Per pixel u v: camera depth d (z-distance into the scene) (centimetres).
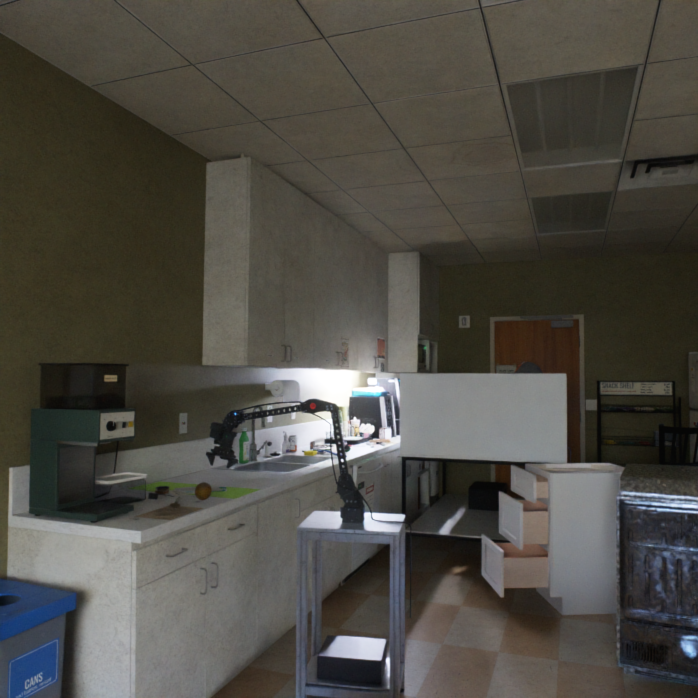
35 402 249.3
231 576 274.5
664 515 292.5
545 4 214.9
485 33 234.1
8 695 184.1
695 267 623.5
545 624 359.9
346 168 387.5
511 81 272.5
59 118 262.3
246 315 355.9
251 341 359.0
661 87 274.9
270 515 311.1
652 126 317.5
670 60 251.3
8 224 237.8
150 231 320.3
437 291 704.7
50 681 199.3
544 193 435.2
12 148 239.5
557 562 375.8
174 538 235.5
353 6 217.7
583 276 660.5
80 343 273.2
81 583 222.0
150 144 320.7
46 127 255.6
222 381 385.5
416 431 497.6
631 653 295.7
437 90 281.5
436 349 708.4
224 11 220.7
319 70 263.8
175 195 341.1
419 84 275.9
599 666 305.3
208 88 280.4
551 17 222.7
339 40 240.0
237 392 402.7
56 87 260.7
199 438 360.7
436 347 708.6
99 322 284.6
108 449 289.1
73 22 226.8
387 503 508.4
